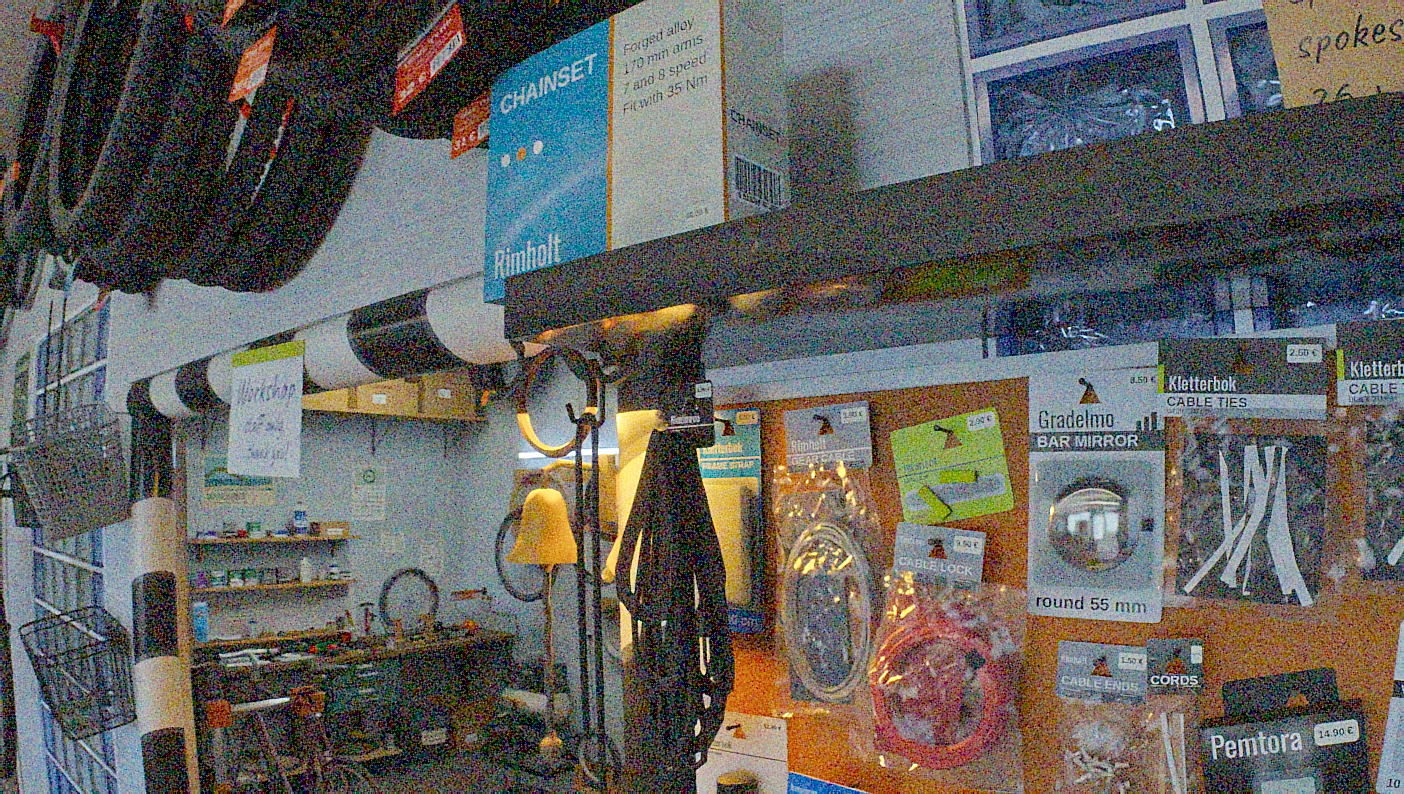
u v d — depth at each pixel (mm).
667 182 649
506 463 6552
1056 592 646
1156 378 610
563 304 645
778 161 673
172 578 1962
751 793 777
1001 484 685
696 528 759
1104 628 627
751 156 645
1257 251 432
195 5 795
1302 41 426
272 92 1203
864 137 797
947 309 600
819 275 513
